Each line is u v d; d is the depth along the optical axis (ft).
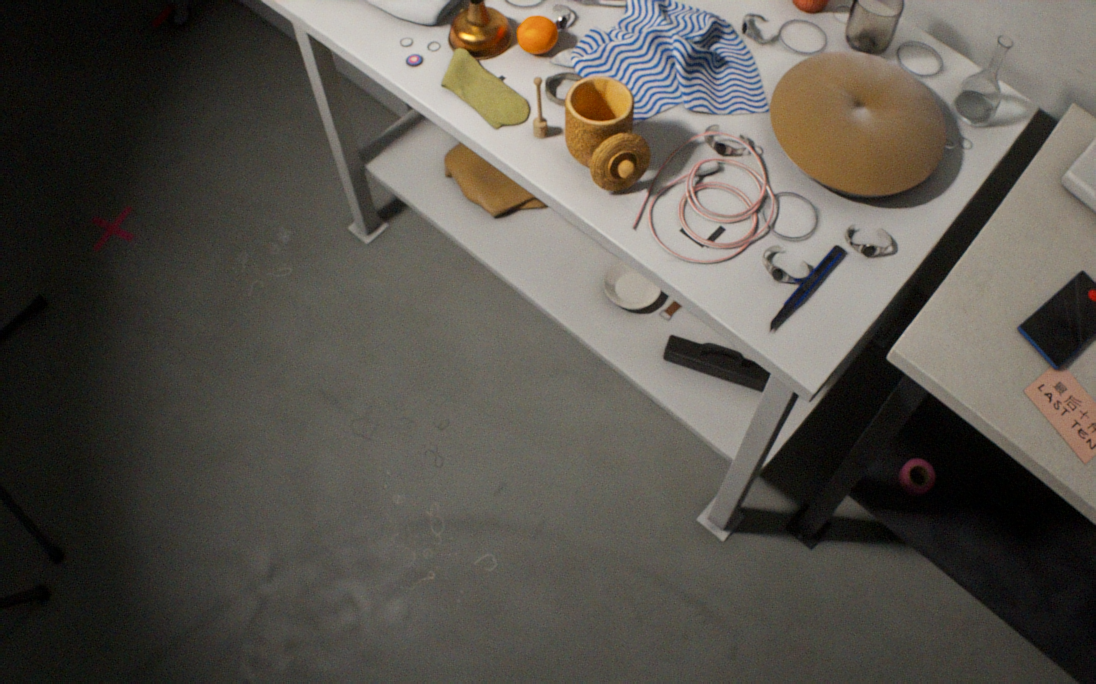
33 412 6.241
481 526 5.859
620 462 6.043
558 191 4.113
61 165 7.287
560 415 6.199
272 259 6.792
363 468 6.043
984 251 3.840
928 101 4.157
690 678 5.404
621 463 6.040
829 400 6.218
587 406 6.225
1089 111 4.288
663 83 4.363
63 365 6.413
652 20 4.545
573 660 5.468
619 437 6.122
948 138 4.255
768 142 4.235
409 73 4.459
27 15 8.225
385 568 5.738
